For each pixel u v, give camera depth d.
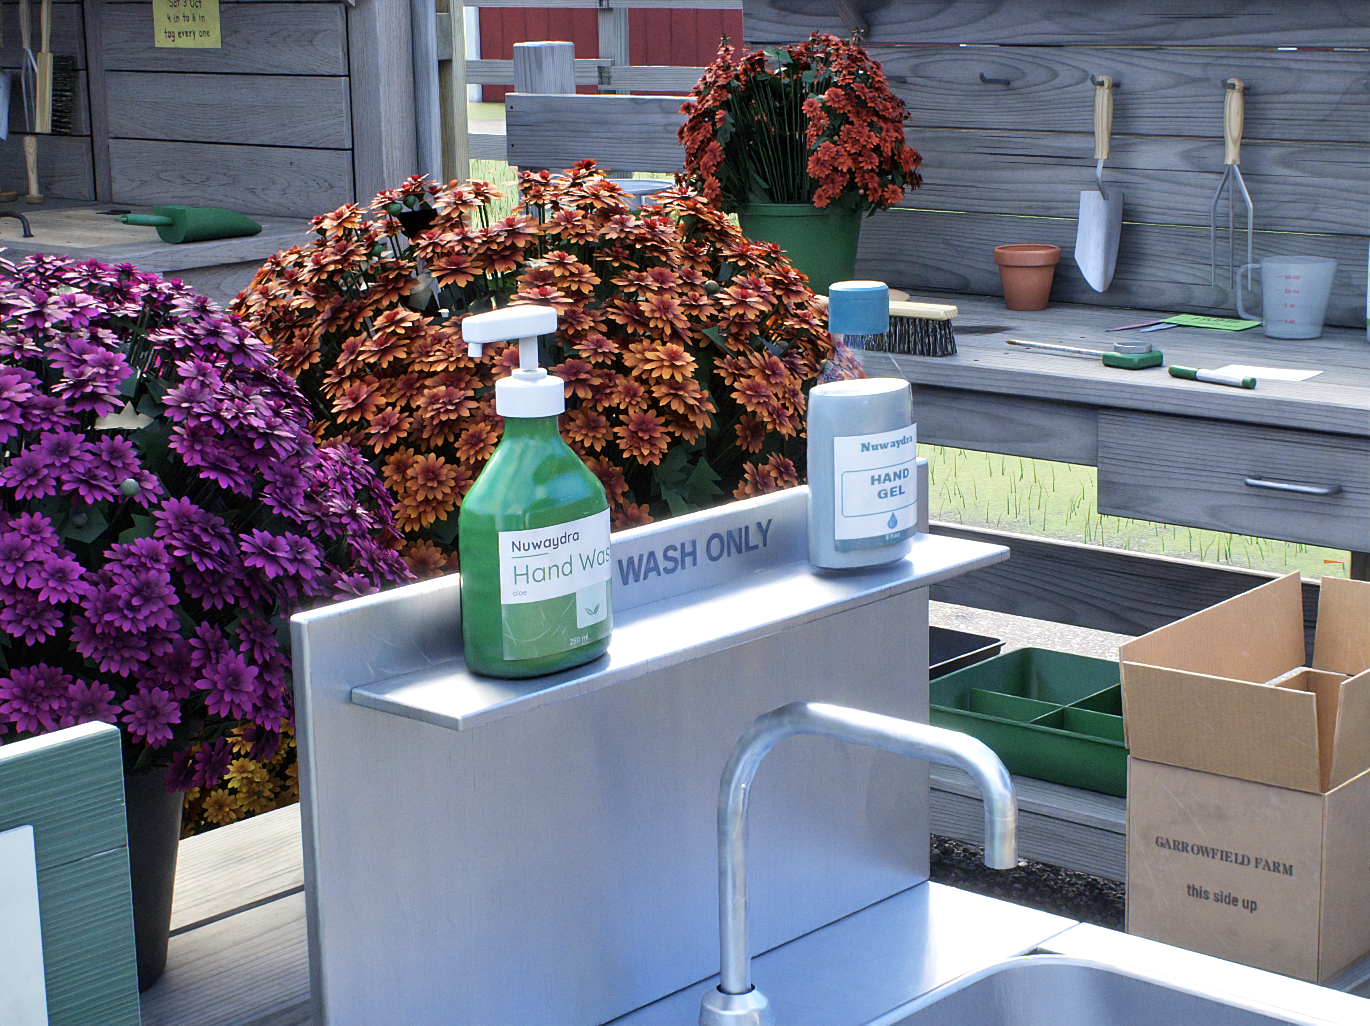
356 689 1.199
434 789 1.248
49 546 1.348
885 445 1.376
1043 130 4.059
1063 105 4.026
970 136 4.152
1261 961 2.646
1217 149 3.860
